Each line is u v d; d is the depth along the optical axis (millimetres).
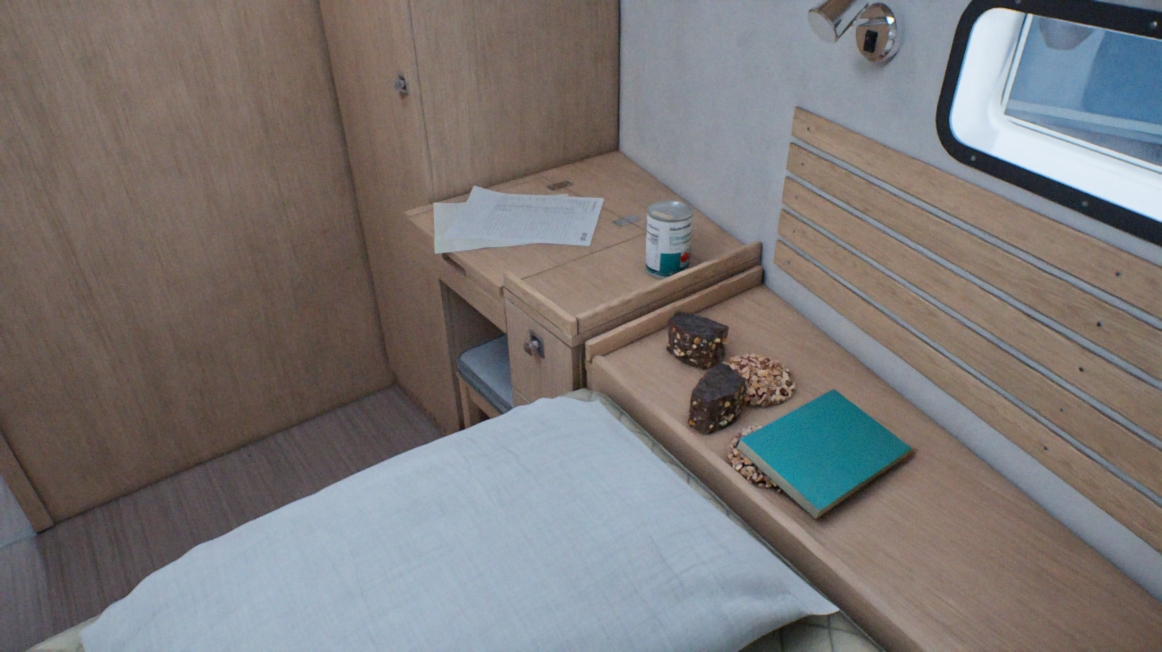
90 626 702
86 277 1619
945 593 762
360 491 704
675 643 608
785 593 680
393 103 1497
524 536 636
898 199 958
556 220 1437
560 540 633
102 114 1508
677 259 1216
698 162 1433
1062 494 833
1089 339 755
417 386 2028
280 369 1999
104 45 1461
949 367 939
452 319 1690
